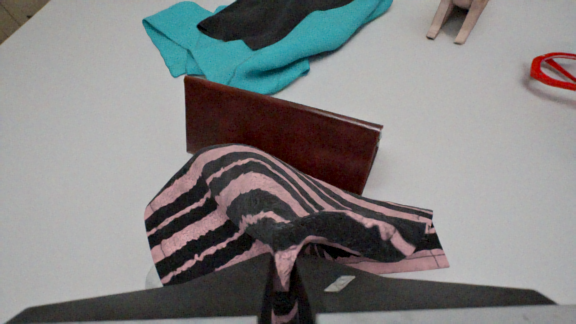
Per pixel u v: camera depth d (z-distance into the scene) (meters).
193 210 0.215
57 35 0.423
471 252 0.199
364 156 0.197
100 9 0.458
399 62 0.319
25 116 0.325
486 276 0.190
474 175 0.232
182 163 0.266
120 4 0.461
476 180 0.230
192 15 0.405
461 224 0.211
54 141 0.298
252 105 0.218
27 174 0.276
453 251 0.201
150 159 0.272
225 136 0.240
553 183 0.222
